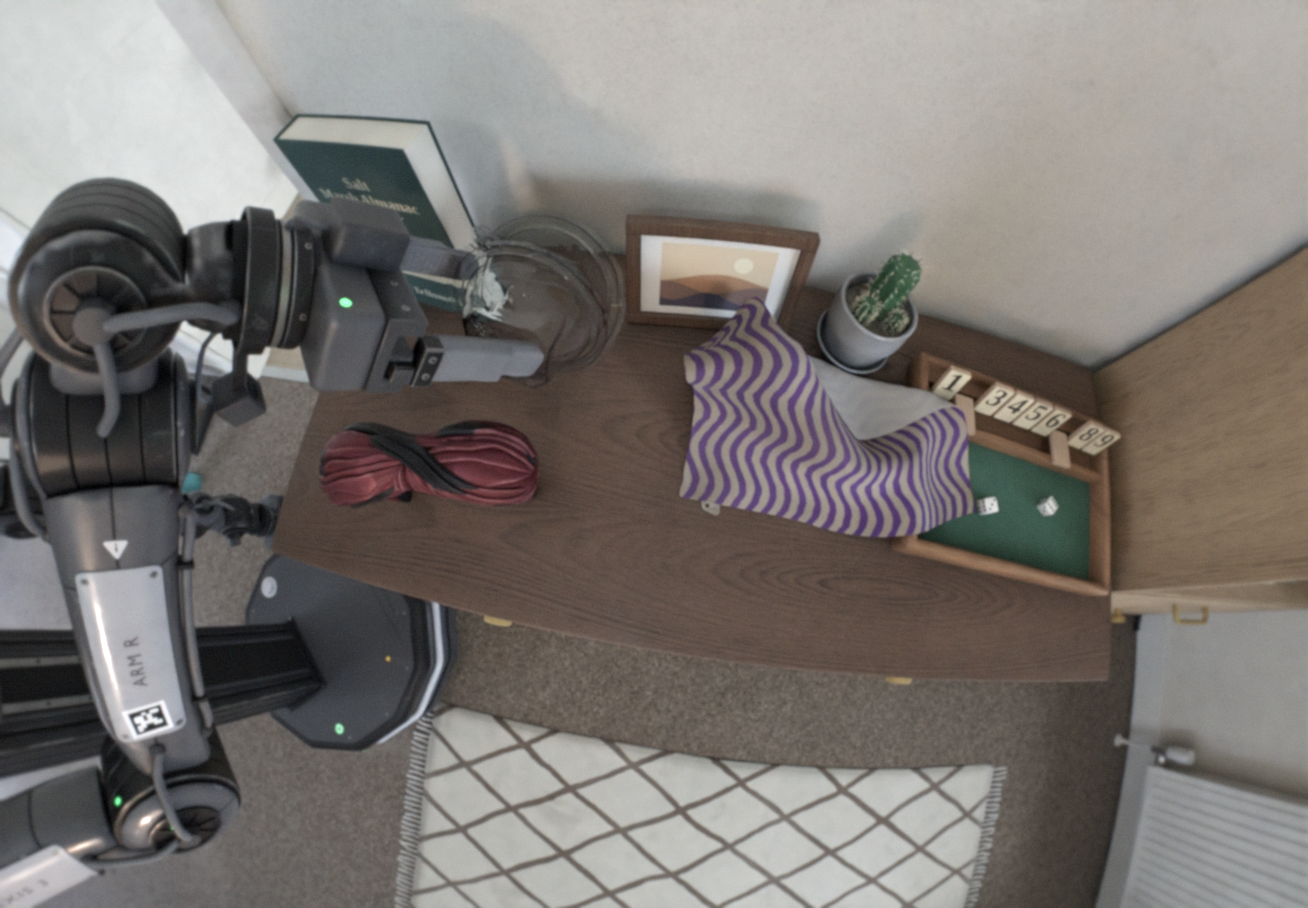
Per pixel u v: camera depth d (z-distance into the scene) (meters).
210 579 1.097
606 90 0.322
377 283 0.187
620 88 0.319
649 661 1.089
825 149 0.342
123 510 0.140
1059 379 0.477
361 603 0.861
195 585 1.089
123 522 0.142
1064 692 1.048
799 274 0.399
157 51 0.727
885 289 0.366
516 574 0.407
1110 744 0.992
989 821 0.951
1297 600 0.403
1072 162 0.268
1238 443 0.277
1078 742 1.002
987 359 0.480
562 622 0.397
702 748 1.030
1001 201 0.334
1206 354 0.318
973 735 1.026
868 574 0.412
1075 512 0.421
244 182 1.255
